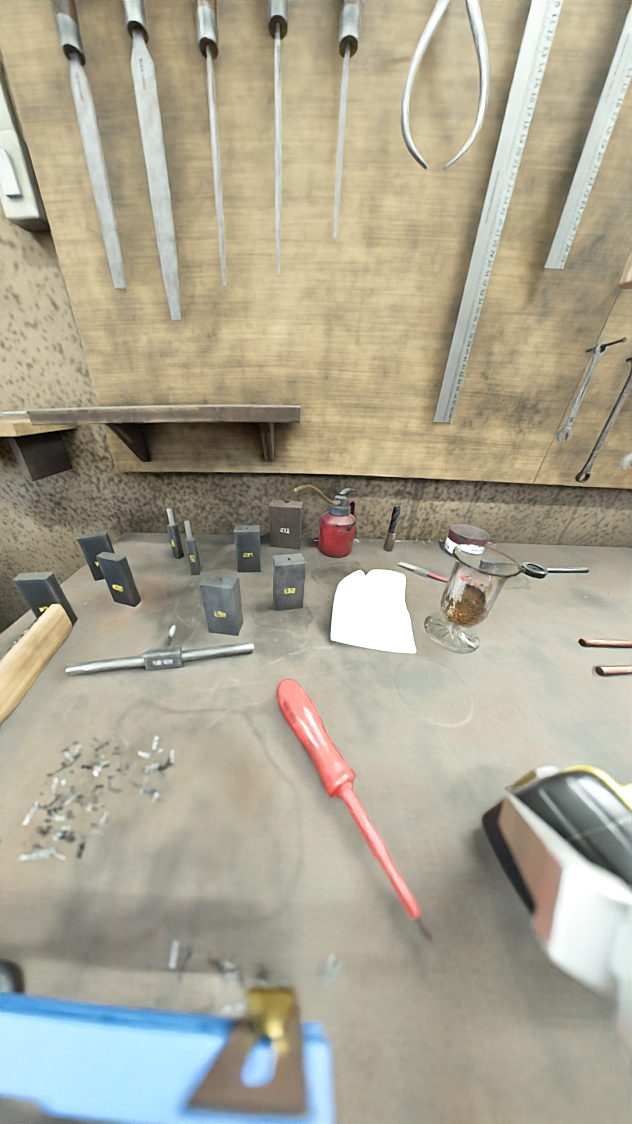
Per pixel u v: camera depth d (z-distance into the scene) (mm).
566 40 240
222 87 265
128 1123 94
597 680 273
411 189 301
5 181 302
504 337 373
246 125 280
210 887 150
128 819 176
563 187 293
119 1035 71
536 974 124
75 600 379
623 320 354
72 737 221
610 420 400
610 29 235
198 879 153
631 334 362
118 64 258
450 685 271
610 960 76
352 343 387
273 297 362
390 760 212
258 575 445
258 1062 68
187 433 462
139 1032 72
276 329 382
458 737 226
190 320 378
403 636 315
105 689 261
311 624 349
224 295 362
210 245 335
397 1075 103
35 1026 72
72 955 127
